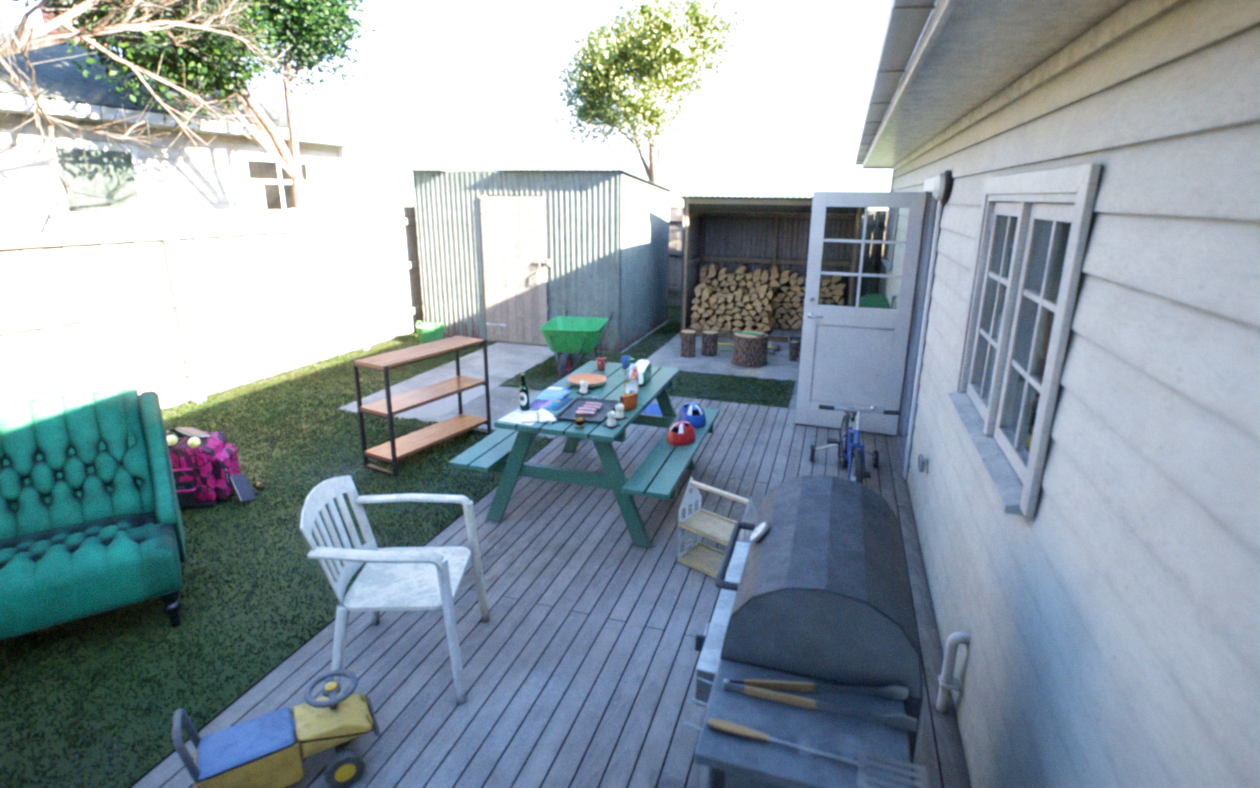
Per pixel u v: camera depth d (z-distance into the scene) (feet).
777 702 4.799
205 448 13.286
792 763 4.283
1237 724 3.002
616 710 8.340
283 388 21.781
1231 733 3.029
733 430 18.383
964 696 7.984
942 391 11.612
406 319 29.854
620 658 9.278
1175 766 3.446
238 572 11.255
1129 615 4.156
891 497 14.380
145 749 7.616
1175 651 3.552
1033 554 6.041
